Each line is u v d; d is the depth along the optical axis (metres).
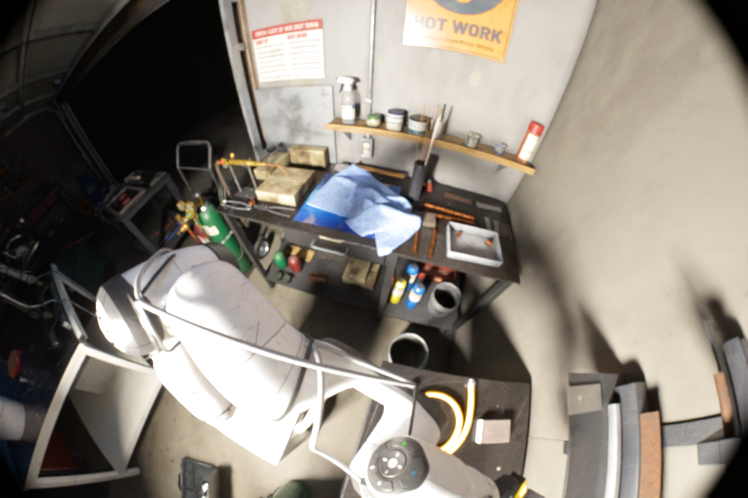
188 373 0.287
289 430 0.552
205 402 0.297
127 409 0.732
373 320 1.563
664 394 0.123
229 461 0.851
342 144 1.126
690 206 0.141
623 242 0.321
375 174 1.133
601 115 0.379
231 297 0.173
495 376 0.765
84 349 0.468
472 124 0.840
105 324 0.121
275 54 0.761
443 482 0.126
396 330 1.518
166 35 3.104
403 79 0.773
